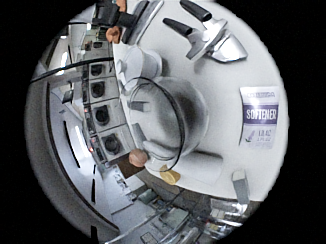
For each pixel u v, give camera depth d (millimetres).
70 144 2328
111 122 1803
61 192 561
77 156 2845
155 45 147
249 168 65
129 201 3182
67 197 638
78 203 851
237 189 64
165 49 135
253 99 51
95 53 1510
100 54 1627
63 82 1346
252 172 58
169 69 150
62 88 2274
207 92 112
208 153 136
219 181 118
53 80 974
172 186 1885
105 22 81
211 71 93
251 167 62
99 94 1602
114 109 1877
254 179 51
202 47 64
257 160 54
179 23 71
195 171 111
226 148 105
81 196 1146
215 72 89
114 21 101
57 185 572
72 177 1435
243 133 74
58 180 699
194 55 78
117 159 1967
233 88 76
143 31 146
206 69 98
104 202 2556
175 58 130
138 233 1116
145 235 1030
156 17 98
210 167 98
